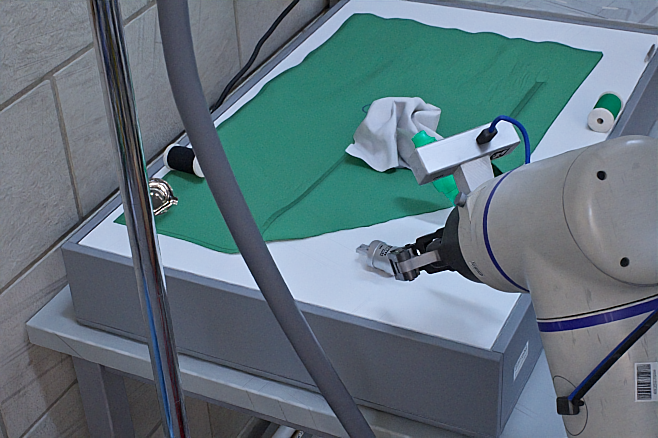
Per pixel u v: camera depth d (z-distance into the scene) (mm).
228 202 809
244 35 1668
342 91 1508
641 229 730
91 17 756
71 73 1320
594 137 1385
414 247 1014
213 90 1620
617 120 1426
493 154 940
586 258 733
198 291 1187
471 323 1102
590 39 1613
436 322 1106
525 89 1495
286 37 1791
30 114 1268
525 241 793
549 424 1137
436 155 920
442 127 1423
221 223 1268
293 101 1497
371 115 1372
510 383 1114
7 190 1259
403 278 970
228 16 1616
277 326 1162
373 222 1254
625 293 755
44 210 1326
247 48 1684
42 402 1399
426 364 1097
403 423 1149
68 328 1306
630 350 759
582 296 766
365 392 1155
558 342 785
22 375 1351
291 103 1494
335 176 1336
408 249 978
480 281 943
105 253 1233
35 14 1242
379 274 1176
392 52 1603
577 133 1395
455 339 1084
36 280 1339
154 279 872
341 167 1352
